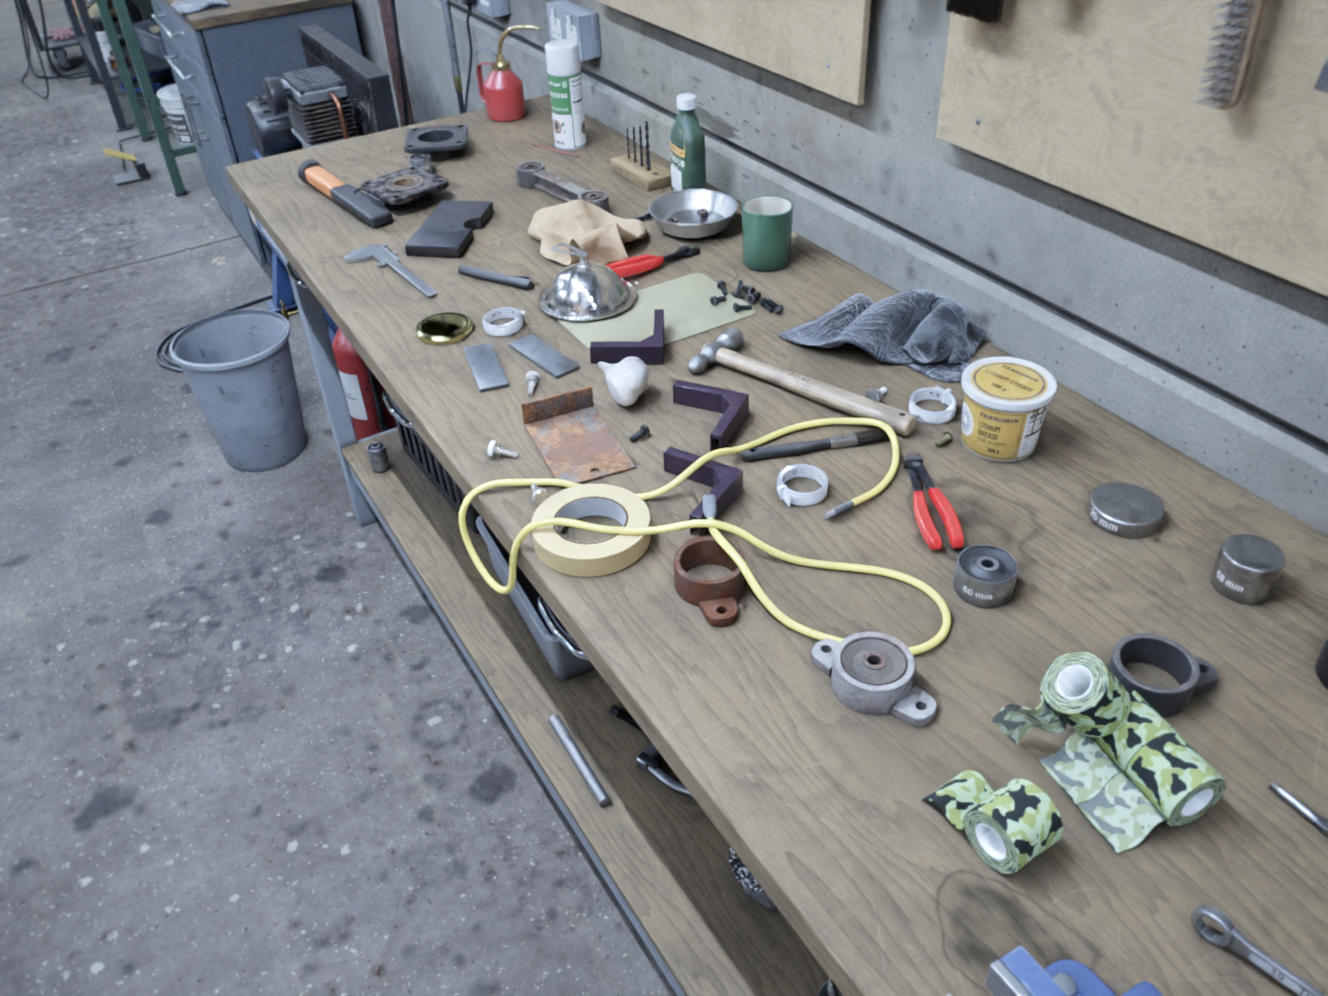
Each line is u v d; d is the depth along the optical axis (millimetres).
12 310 3726
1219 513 1171
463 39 2804
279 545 2639
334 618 2425
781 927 1525
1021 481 1231
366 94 3038
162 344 3465
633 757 1776
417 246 1764
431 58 3068
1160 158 1120
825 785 909
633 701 1002
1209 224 1098
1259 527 1150
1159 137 1113
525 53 2497
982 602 1065
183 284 3831
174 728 2185
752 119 1799
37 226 4318
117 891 1890
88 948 1805
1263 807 873
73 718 2217
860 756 932
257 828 1985
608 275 1587
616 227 1689
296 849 1945
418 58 3167
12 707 2248
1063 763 915
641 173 1972
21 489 2872
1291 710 951
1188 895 814
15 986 1755
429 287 1670
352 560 2583
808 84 1582
